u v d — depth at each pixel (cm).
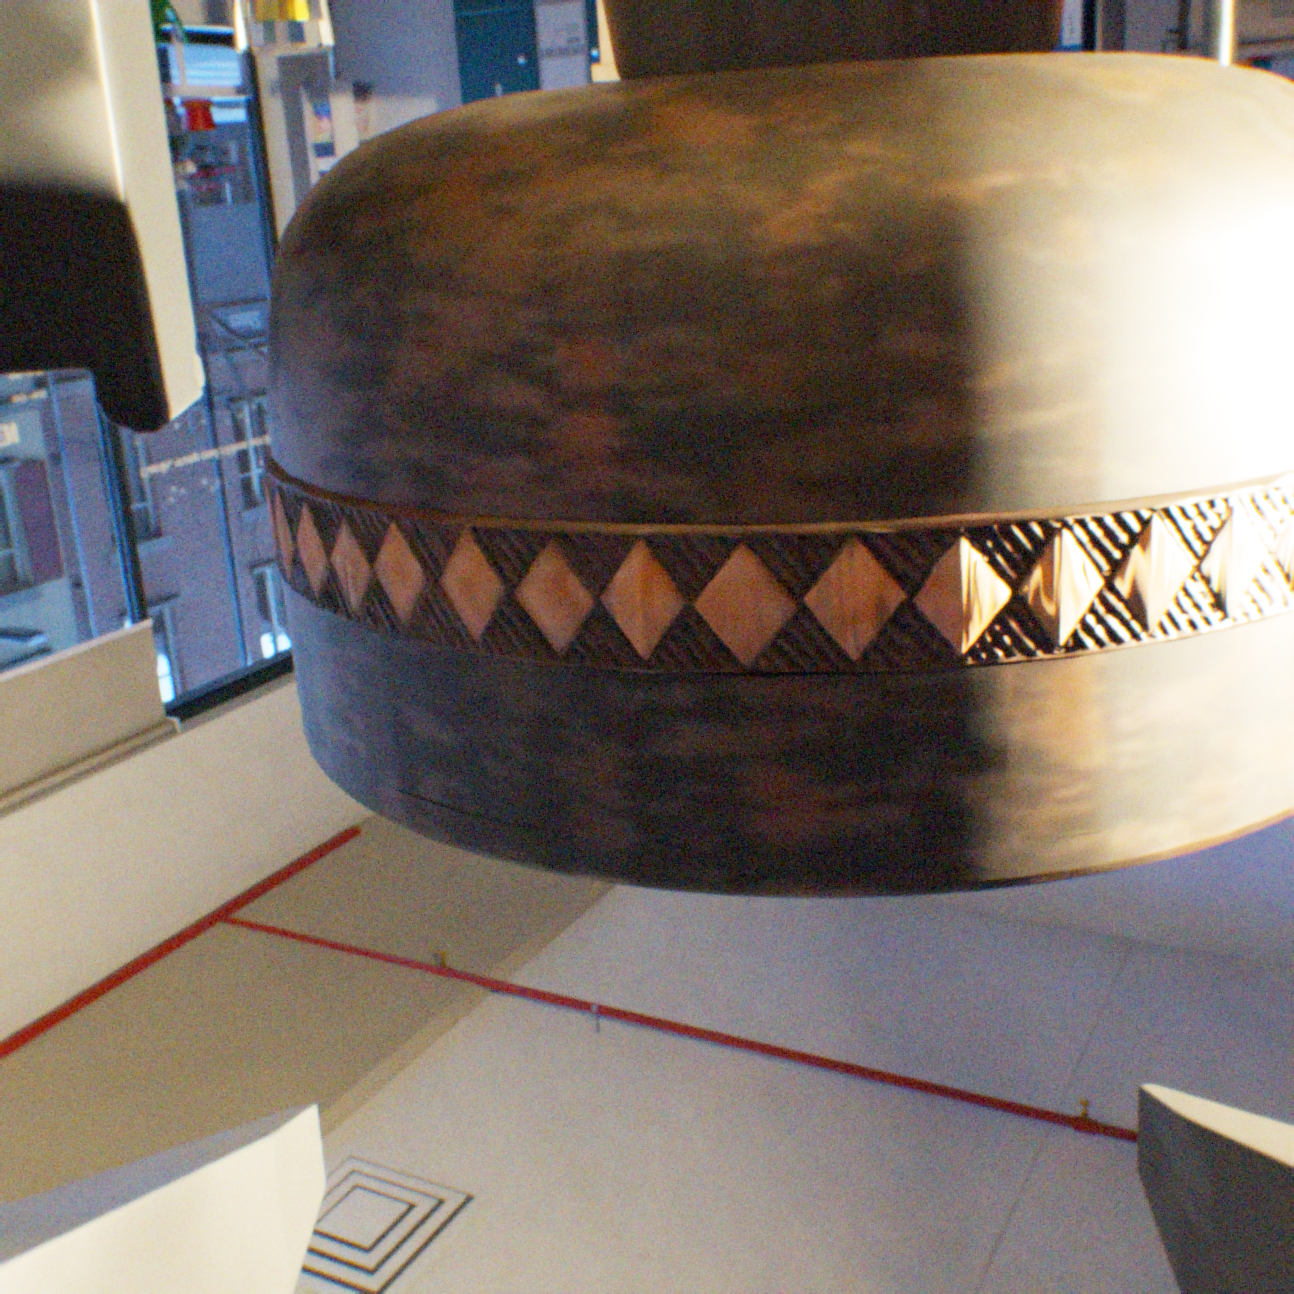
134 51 50.1
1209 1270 14.0
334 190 28.2
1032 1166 481.1
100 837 612.4
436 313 24.7
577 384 23.5
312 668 30.3
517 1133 513.8
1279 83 27.1
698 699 24.1
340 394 26.7
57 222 45.8
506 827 26.4
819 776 24.1
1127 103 23.9
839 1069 520.9
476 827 26.8
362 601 27.2
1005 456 22.7
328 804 736.7
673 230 22.8
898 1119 508.8
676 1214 469.4
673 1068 545.3
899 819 24.2
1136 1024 554.8
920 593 23.0
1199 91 24.8
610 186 23.4
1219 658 24.6
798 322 22.4
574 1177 489.6
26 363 46.7
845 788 24.1
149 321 48.1
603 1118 519.1
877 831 24.2
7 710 575.2
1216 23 124.2
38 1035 573.4
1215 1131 13.7
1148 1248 442.8
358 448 26.6
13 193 45.4
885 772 23.9
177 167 582.6
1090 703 24.0
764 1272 442.6
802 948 622.5
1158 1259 438.2
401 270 25.3
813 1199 472.3
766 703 23.8
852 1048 550.8
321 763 31.1
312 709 30.9
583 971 615.1
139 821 630.1
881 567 22.9
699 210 22.8
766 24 27.5
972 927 630.9
